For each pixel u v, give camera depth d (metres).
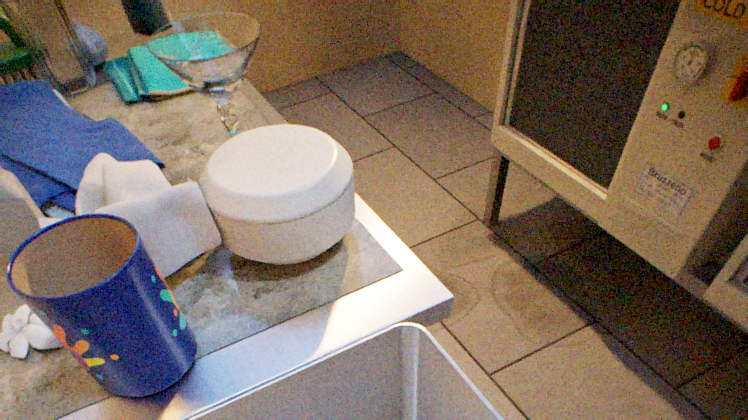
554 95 1.210
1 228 0.417
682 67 0.882
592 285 1.530
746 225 1.079
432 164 1.947
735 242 1.120
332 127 2.150
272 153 0.392
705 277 1.107
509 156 1.412
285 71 2.341
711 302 1.063
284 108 2.270
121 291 0.290
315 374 0.378
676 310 1.453
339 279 0.415
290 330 0.388
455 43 2.151
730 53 0.819
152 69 0.620
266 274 0.424
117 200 0.397
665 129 0.971
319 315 0.395
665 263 1.105
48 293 0.326
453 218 1.753
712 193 0.946
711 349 1.367
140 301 0.305
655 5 0.921
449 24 2.131
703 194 0.962
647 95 0.984
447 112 2.162
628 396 1.299
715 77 0.854
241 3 2.064
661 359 1.359
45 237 0.313
